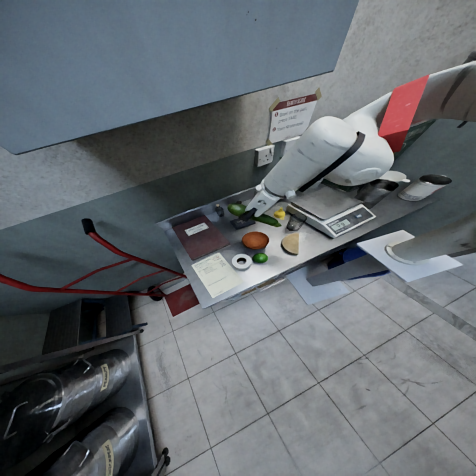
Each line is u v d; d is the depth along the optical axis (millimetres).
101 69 161
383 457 730
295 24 191
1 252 556
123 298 1249
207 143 524
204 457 803
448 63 492
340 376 922
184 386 993
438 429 758
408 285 1183
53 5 125
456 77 161
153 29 153
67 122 183
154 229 794
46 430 590
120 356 1003
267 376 968
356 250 1191
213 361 1054
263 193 302
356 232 630
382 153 191
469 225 345
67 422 639
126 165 479
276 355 1027
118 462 675
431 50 502
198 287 574
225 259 636
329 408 849
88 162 432
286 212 762
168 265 1248
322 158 196
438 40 483
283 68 224
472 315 1016
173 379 1023
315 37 209
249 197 854
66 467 572
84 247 702
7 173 383
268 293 1294
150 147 463
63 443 800
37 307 978
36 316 1036
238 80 215
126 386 943
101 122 195
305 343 1046
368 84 582
